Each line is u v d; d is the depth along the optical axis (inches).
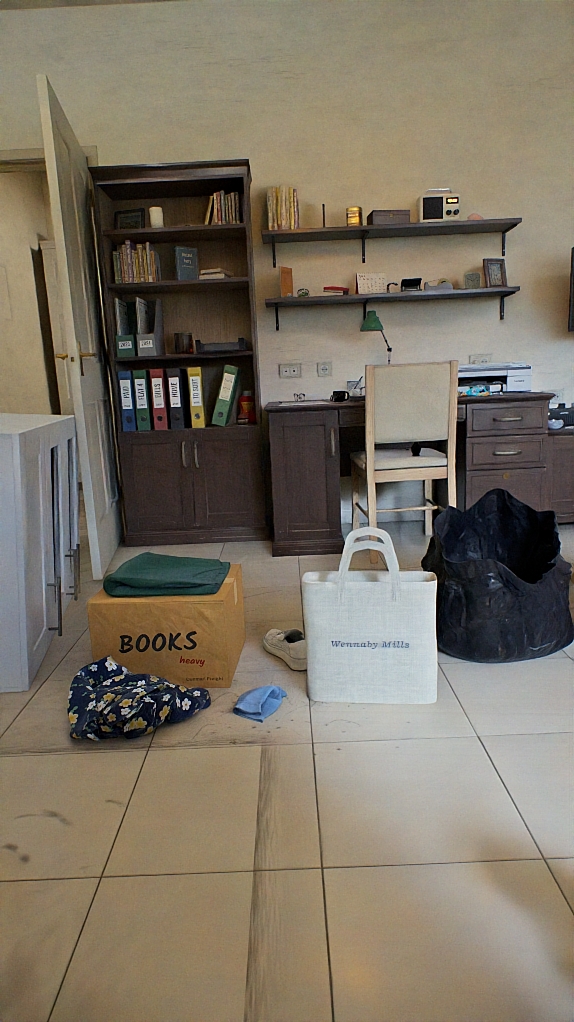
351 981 36.60
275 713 66.47
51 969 38.25
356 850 46.70
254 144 134.51
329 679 67.80
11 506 69.62
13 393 187.39
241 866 45.68
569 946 38.13
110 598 72.64
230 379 132.47
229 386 132.76
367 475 115.67
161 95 132.57
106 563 121.27
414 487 149.69
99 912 42.25
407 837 47.76
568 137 134.33
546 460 122.37
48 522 85.58
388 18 129.73
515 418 119.10
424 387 111.55
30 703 71.13
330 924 40.49
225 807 52.11
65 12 129.43
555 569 73.89
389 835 48.06
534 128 133.96
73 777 57.13
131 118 133.45
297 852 46.78
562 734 60.16
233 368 132.01
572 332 142.50
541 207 137.14
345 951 38.53
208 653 71.76
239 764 57.87
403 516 150.72
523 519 85.10
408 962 37.61
